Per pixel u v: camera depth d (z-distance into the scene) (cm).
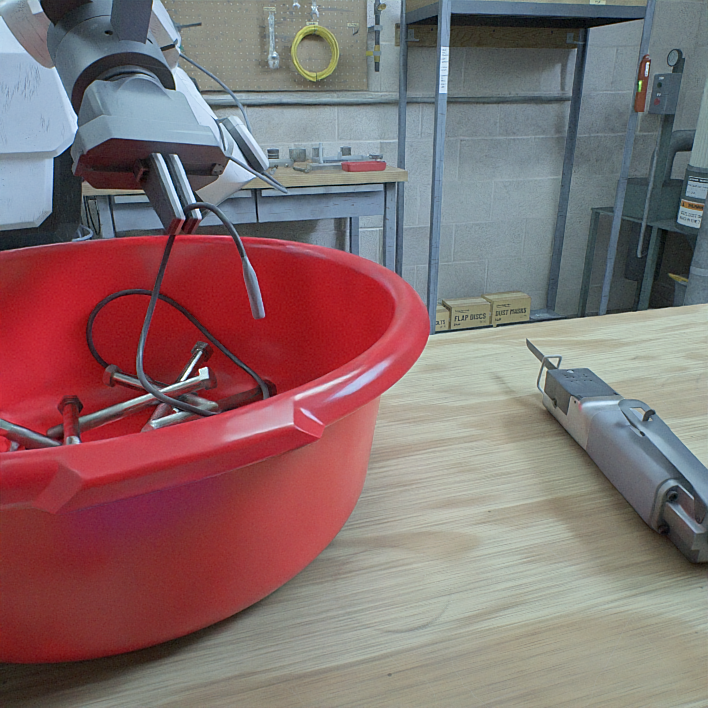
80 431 44.7
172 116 49.8
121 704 27.7
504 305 309.4
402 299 37.0
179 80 63.8
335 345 49.1
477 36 275.4
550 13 234.9
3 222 81.5
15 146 78.0
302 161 264.8
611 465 42.1
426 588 34.1
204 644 30.7
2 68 74.2
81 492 20.2
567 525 39.0
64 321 52.8
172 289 55.2
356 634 31.2
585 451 47.1
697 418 51.8
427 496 42.0
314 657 29.9
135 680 28.8
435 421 51.7
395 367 29.3
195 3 241.8
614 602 33.0
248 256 53.4
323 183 223.4
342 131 278.0
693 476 36.0
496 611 32.5
